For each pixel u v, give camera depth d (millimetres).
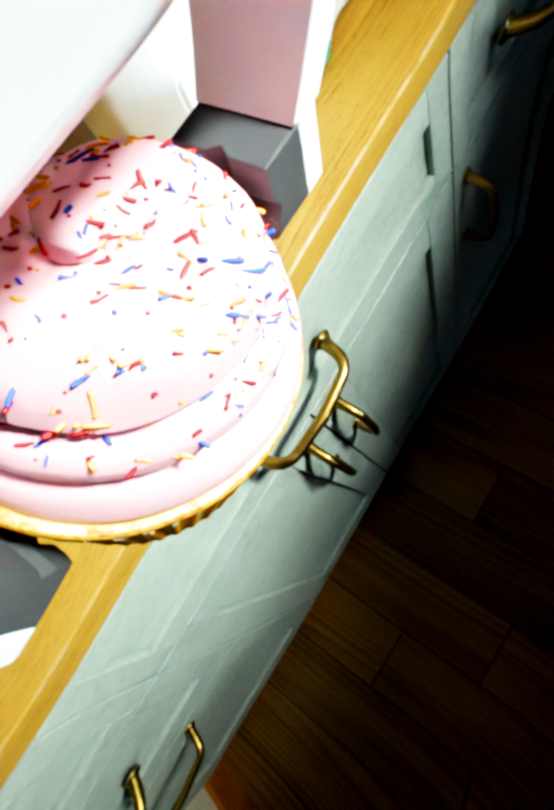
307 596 919
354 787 957
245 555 521
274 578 692
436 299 695
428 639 985
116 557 318
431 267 609
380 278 476
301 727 1022
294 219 343
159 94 310
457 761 909
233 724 940
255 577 614
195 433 52
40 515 55
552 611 919
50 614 324
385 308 530
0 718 315
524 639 923
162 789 721
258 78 63
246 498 451
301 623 1004
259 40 60
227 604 571
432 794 912
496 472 1028
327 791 972
